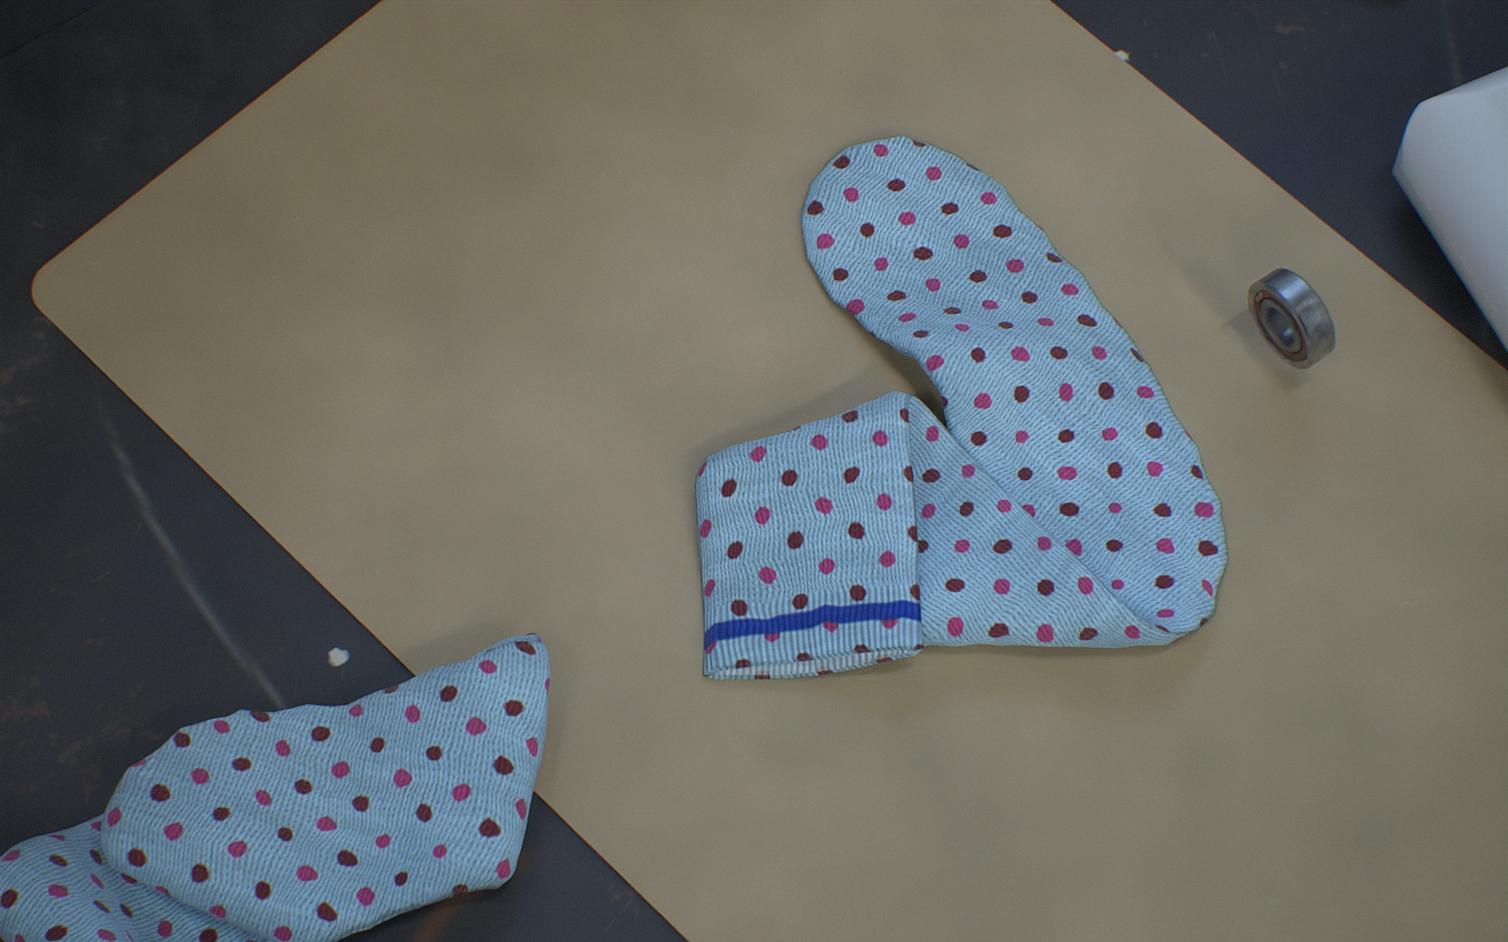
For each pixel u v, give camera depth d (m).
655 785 1.140
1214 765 1.144
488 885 1.105
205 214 1.238
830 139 1.254
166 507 1.187
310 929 1.087
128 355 1.212
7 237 1.235
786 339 1.216
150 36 1.275
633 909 1.122
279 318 1.219
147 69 1.268
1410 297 1.225
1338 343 1.217
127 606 1.170
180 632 1.166
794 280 1.227
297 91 1.262
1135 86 1.265
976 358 1.183
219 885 1.090
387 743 1.121
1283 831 1.134
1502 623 1.168
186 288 1.224
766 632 1.155
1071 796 1.139
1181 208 1.242
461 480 1.190
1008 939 1.116
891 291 1.216
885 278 1.219
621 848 1.129
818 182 1.237
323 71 1.266
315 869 1.098
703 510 1.173
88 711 1.152
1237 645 1.164
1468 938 1.117
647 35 1.274
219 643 1.164
